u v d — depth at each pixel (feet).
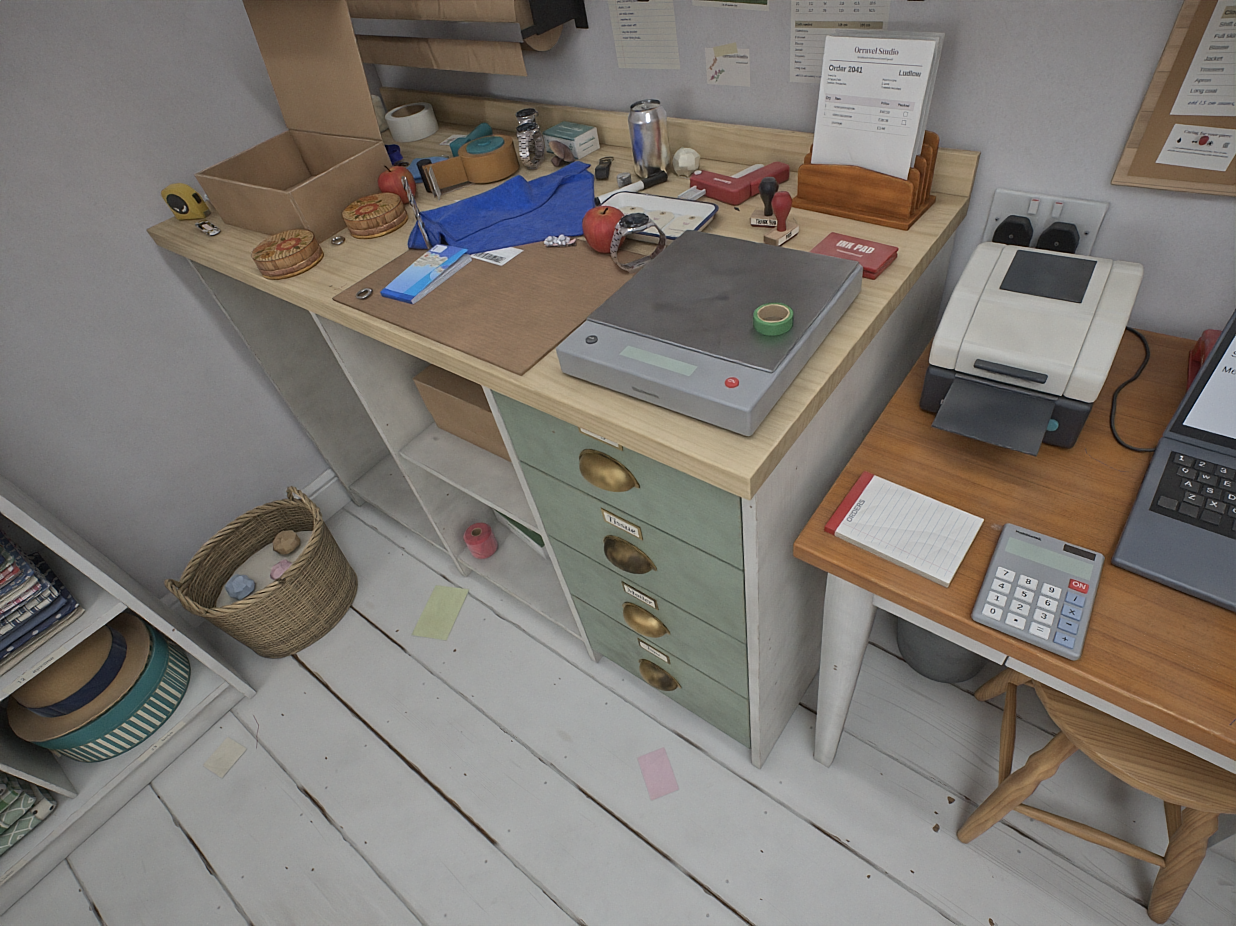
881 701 4.502
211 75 4.533
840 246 2.918
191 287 4.880
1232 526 2.282
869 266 2.775
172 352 4.933
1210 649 2.062
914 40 2.673
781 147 3.572
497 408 3.154
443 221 3.688
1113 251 3.051
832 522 2.567
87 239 4.319
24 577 3.852
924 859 3.838
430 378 4.409
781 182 3.535
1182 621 2.133
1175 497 2.399
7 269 4.078
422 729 4.841
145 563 5.318
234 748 4.947
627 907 3.886
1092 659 2.090
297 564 5.004
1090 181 2.930
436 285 3.262
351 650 5.403
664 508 2.798
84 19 3.973
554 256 3.309
